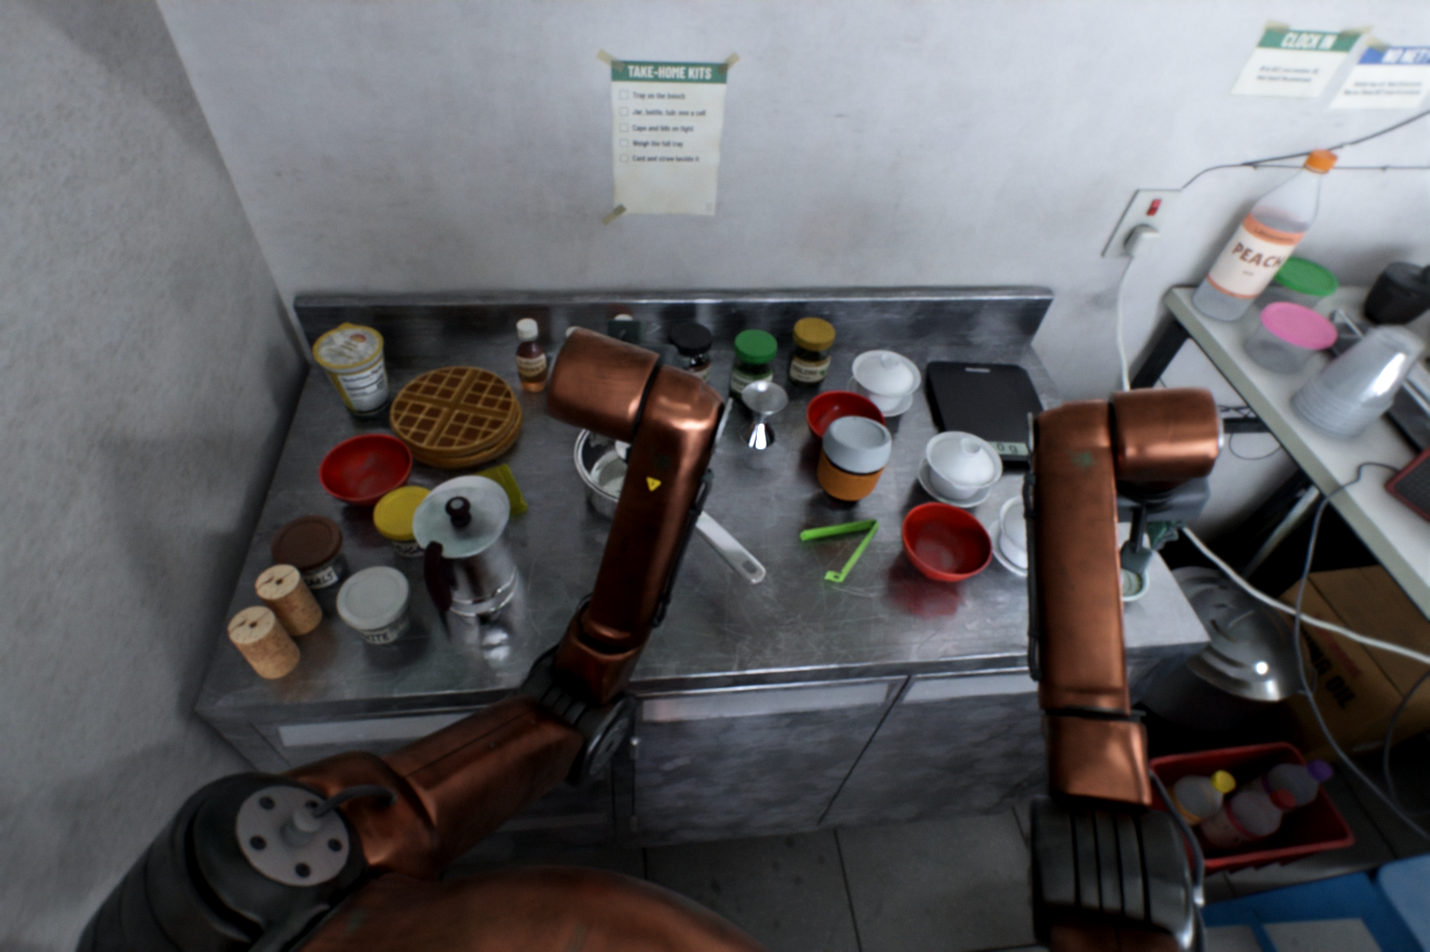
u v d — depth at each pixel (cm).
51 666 64.8
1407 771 173.8
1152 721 178.1
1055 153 109.4
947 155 107.9
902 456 112.2
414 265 112.7
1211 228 122.2
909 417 117.9
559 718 66.6
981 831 159.4
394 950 31.6
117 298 75.6
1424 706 148.9
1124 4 94.9
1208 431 59.0
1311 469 104.0
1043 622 61.0
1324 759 170.5
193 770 86.0
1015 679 100.2
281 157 98.7
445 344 119.3
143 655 77.6
